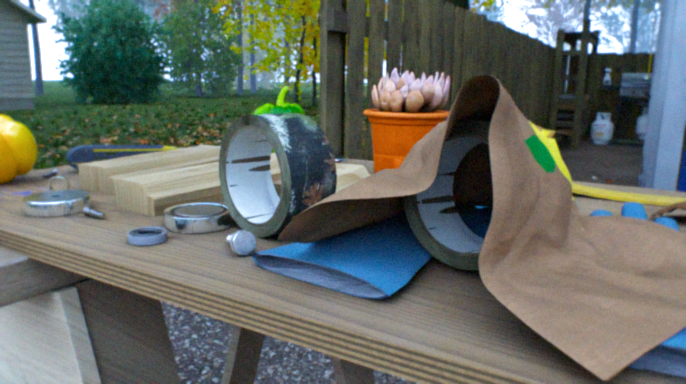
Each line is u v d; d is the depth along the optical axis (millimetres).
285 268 373
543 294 277
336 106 2358
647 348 237
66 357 479
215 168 606
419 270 374
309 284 346
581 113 6971
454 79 3560
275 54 16032
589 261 336
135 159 666
